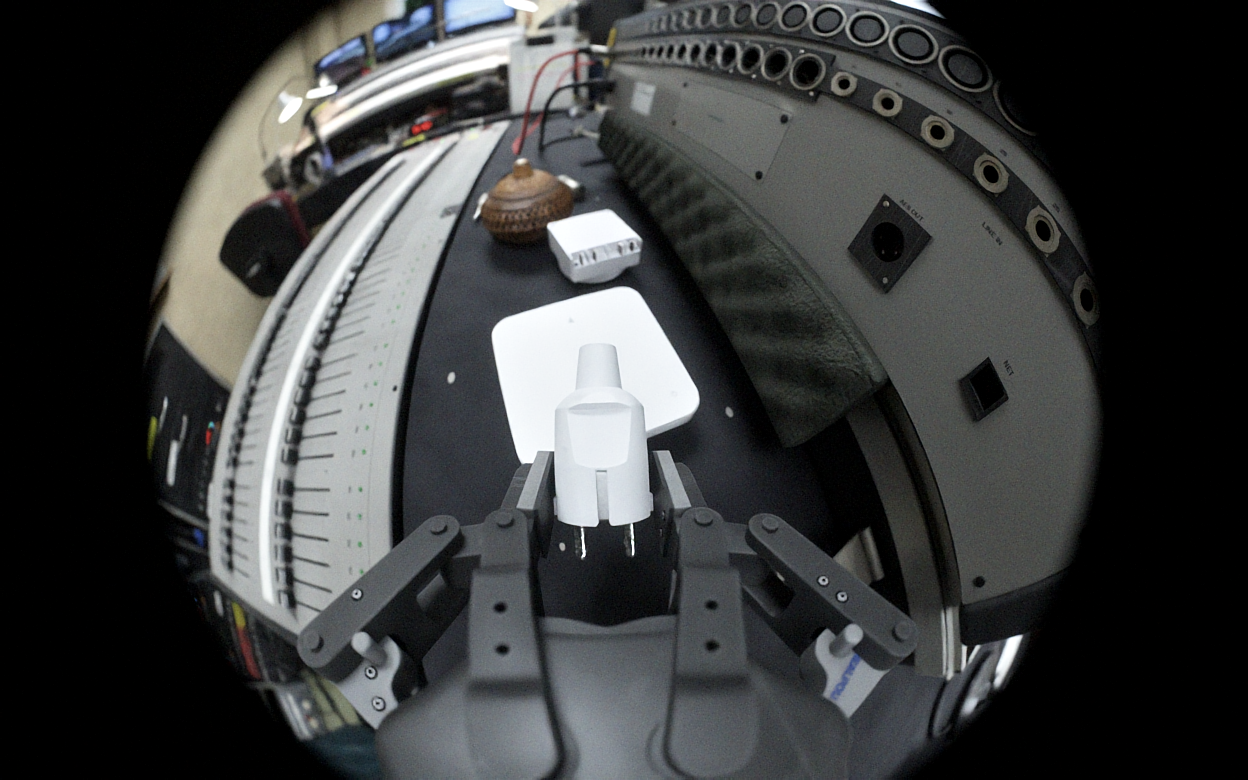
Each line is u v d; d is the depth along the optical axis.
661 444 0.179
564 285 0.243
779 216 0.126
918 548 0.080
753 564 0.067
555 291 0.238
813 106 0.078
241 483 0.111
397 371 0.189
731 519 0.157
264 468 0.128
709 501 0.162
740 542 0.071
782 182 0.116
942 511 0.075
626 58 0.222
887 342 0.086
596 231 0.228
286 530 0.105
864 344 0.093
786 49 0.069
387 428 0.165
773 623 0.057
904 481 0.094
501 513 0.071
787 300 0.117
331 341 0.203
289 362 0.189
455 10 0.478
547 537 0.088
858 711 0.073
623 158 0.260
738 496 0.164
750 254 0.138
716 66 0.117
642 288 0.246
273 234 0.282
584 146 0.463
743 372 0.210
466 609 0.119
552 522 0.099
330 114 0.484
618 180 0.368
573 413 0.099
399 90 0.562
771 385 0.139
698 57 0.126
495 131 0.576
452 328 0.214
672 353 0.187
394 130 0.829
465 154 0.467
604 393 0.101
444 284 0.240
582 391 0.103
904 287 0.073
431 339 0.207
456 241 0.277
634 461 0.096
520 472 0.101
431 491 0.151
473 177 0.377
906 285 0.072
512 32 0.629
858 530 0.122
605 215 0.243
